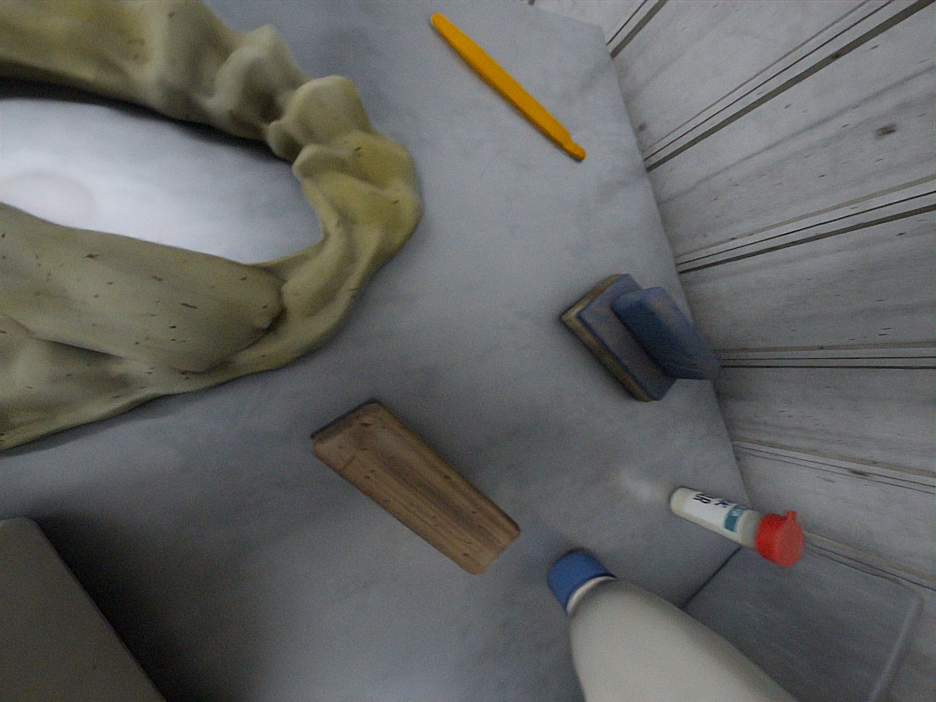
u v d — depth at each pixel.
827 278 0.202
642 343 0.200
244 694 0.121
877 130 0.164
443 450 0.161
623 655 0.123
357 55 0.150
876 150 0.167
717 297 0.259
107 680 0.091
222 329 0.107
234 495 0.122
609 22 0.240
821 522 0.267
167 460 0.114
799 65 0.173
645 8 0.217
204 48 0.111
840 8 0.158
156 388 0.103
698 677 0.106
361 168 0.137
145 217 0.114
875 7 0.148
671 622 0.127
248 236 0.128
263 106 0.119
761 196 0.211
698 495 0.227
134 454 0.110
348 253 0.125
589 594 0.160
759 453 0.281
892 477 0.214
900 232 0.172
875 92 0.160
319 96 0.116
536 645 0.181
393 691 0.145
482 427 0.171
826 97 0.173
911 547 0.225
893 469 0.213
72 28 0.094
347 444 0.111
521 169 0.190
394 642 0.146
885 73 0.155
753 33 0.185
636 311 0.179
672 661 0.113
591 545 0.202
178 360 0.101
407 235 0.142
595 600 0.151
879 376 0.201
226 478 0.121
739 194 0.220
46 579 0.089
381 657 0.144
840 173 0.180
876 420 0.211
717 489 0.267
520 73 0.192
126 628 0.108
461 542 0.129
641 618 0.131
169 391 0.103
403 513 0.119
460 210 0.171
